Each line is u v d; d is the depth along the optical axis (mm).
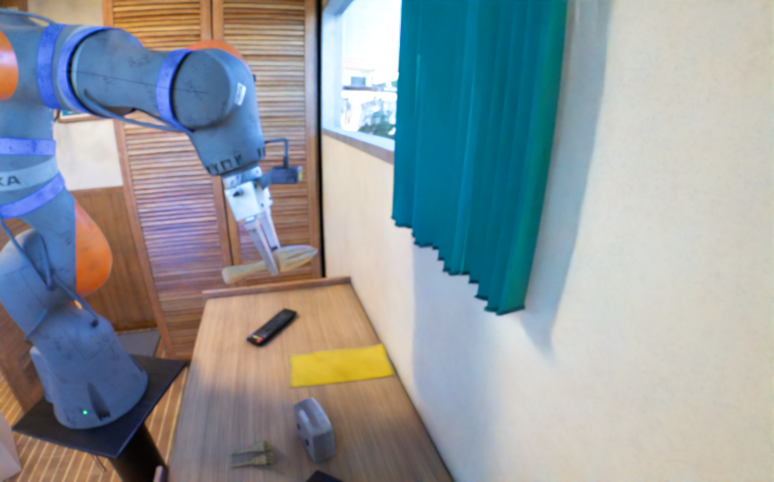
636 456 222
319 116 1605
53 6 1243
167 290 1571
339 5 1222
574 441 285
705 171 169
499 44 262
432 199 418
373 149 790
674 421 195
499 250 297
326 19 1343
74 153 1551
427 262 573
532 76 243
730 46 142
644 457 215
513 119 271
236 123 452
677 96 178
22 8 1179
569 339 290
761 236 143
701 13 151
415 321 651
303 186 1618
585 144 254
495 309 318
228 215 1545
